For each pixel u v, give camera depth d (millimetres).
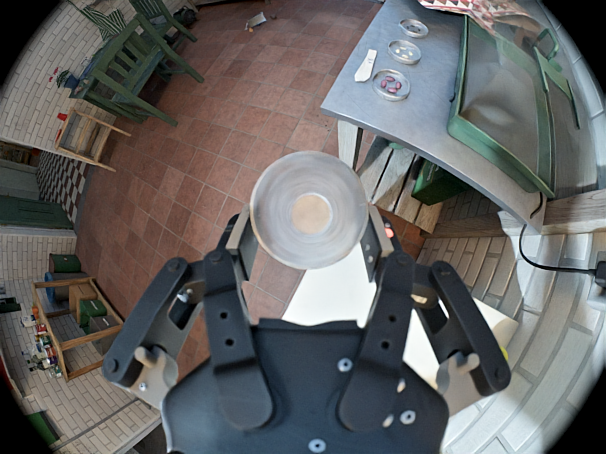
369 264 101
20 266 878
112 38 838
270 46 1318
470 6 192
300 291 344
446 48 295
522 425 105
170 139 1426
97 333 1058
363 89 327
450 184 600
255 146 1285
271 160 1261
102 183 1606
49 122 855
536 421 84
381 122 320
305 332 60
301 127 1238
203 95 1397
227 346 50
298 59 1268
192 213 1346
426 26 303
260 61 1324
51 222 1402
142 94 1572
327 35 1239
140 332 54
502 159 245
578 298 128
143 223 1437
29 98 495
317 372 50
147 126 1501
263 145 1275
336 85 336
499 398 199
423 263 976
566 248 191
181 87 1455
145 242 1427
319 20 1260
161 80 1528
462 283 68
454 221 720
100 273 1562
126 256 1472
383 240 91
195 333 1315
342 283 333
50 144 976
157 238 1400
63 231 1543
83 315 1263
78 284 1339
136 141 1518
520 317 266
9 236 703
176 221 1370
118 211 1517
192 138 1382
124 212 1496
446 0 209
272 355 54
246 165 1289
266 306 1230
